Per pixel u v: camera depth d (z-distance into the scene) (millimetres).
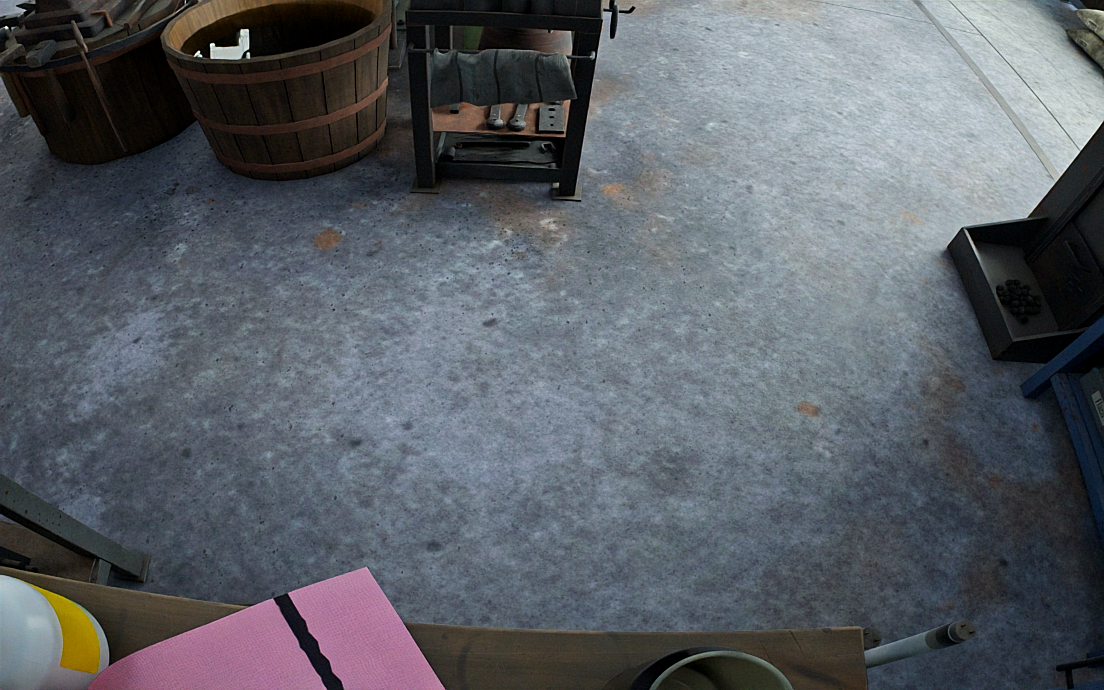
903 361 1590
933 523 1345
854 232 1843
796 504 1354
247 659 337
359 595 369
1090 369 1537
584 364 1514
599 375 1500
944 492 1389
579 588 1225
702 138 2034
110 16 1511
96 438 1305
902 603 1237
